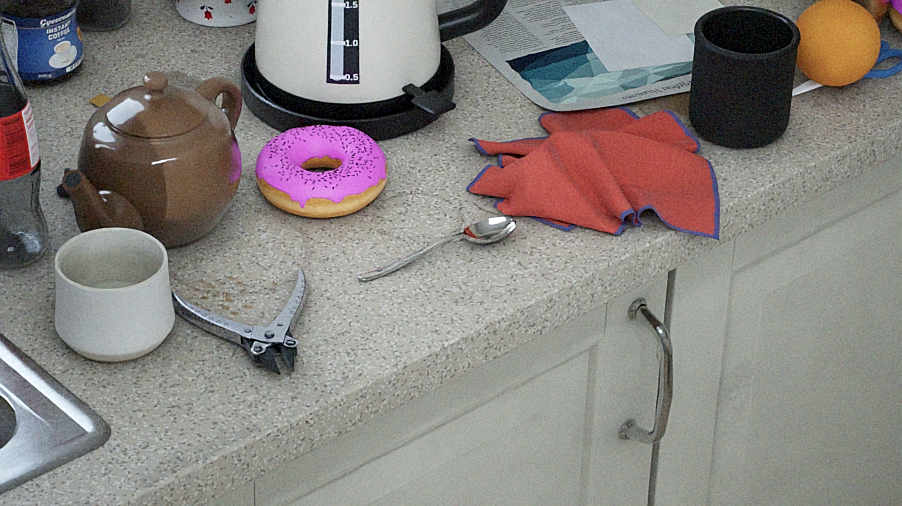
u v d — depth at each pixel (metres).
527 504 2.133
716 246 2.070
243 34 2.260
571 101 2.176
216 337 1.891
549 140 2.034
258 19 2.130
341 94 2.101
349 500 1.972
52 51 2.158
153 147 1.925
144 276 1.899
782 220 2.193
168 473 1.761
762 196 2.082
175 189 1.928
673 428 2.228
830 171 2.132
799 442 2.387
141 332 1.846
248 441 1.792
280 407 1.824
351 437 1.933
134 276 1.904
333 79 2.094
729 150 2.123
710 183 2.079
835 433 2.425
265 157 2.034
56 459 1.764
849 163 2.146
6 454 1.769
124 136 1.931
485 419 2.046
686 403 2.224
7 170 1.899
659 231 2.022
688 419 2.238
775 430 2.348
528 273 1.969
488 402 2.042
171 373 1.853
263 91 2.153
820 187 2.133
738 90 2.085
